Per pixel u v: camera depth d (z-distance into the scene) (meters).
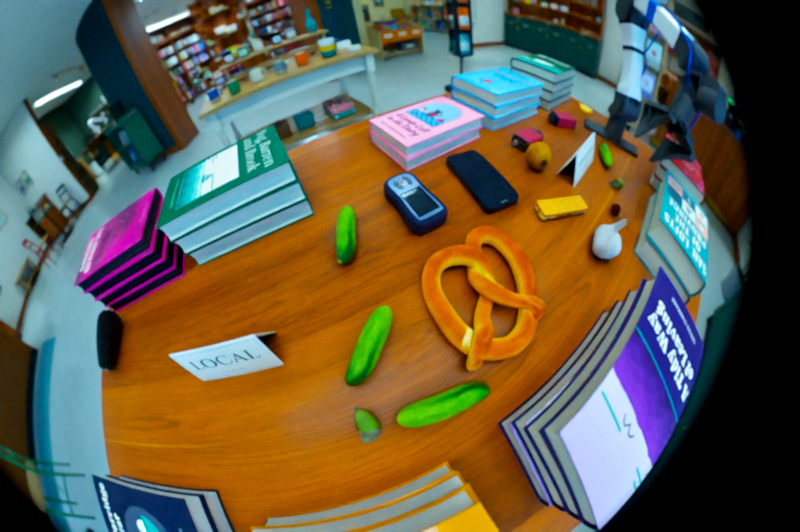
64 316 1.360
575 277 0.205
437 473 0.120
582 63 2.216
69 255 2.212
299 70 1.326
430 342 0.229
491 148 0.415
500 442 0.123
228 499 0.120
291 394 0.221
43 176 2.480
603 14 1.179
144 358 0.274
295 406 0.210
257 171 0.328
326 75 1.452
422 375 0.206
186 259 0.410
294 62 1.603
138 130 2.518
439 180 0.391
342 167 0.479
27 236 2.306
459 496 0.066
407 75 2.893
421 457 0.142
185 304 0.338
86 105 4.582
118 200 2.728
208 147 2.777
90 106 4.693
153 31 4.197
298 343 0.265
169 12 3.811
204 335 0.293
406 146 0.390
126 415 0.197
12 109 1.235
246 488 0.135
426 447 0.149
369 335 0.226
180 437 0.182
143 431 0.181
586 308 0.173
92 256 0.311
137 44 1.941
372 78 1.552
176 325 0.312
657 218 0.128
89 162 5.240
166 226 0.318
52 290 1.759
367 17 6.485
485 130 0.461
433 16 5.343
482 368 0.189
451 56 3.362
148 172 2.992
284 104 3.073
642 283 0.093
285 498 0.126
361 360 0.211
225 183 0.331
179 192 0.358
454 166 0.386
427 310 0.255
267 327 0.288
